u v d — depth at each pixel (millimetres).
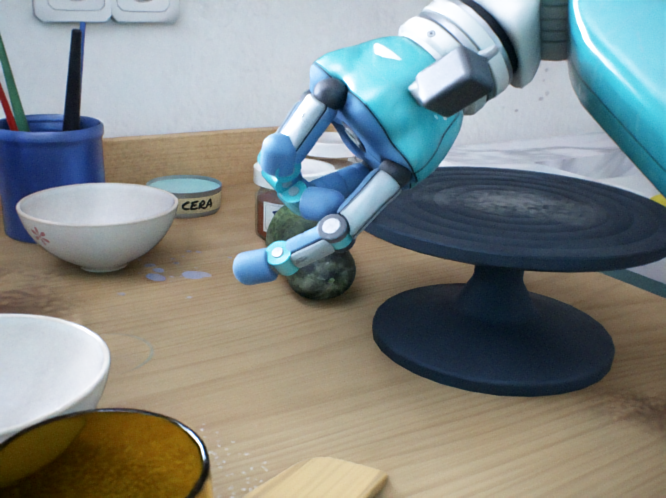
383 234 457
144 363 499
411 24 373
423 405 463
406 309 558
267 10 911
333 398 466
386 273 672
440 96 299
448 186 553
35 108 812
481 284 528
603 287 660
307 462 392
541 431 440
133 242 607
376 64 359
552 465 409
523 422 449
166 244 722
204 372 491
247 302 600
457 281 660
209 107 916
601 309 614
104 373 367
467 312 529
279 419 442
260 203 733
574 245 435
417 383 488
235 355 515
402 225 459
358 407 458
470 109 385
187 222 789
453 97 300
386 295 624
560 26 383
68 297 595
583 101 379
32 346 424
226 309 585
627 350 545
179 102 894
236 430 429
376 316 559
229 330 551
